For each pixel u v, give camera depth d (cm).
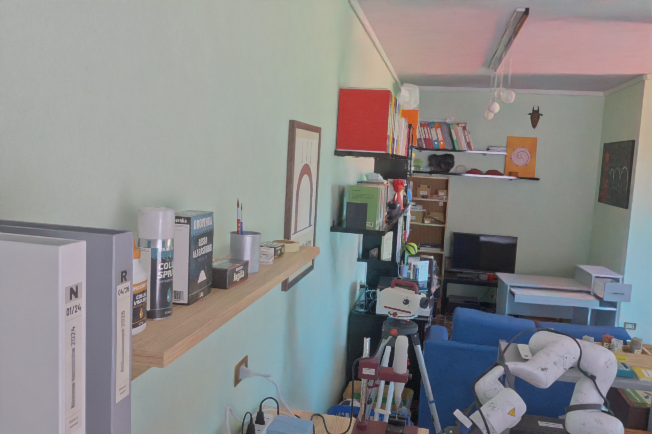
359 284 463.1
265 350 213.1
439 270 725.8
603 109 669.8
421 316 415.8
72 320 53.3
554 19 358.4
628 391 298.5
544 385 150.7
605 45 423.1
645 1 308.8
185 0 129.1
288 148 222.5
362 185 324.1
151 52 116.1
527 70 552.9
